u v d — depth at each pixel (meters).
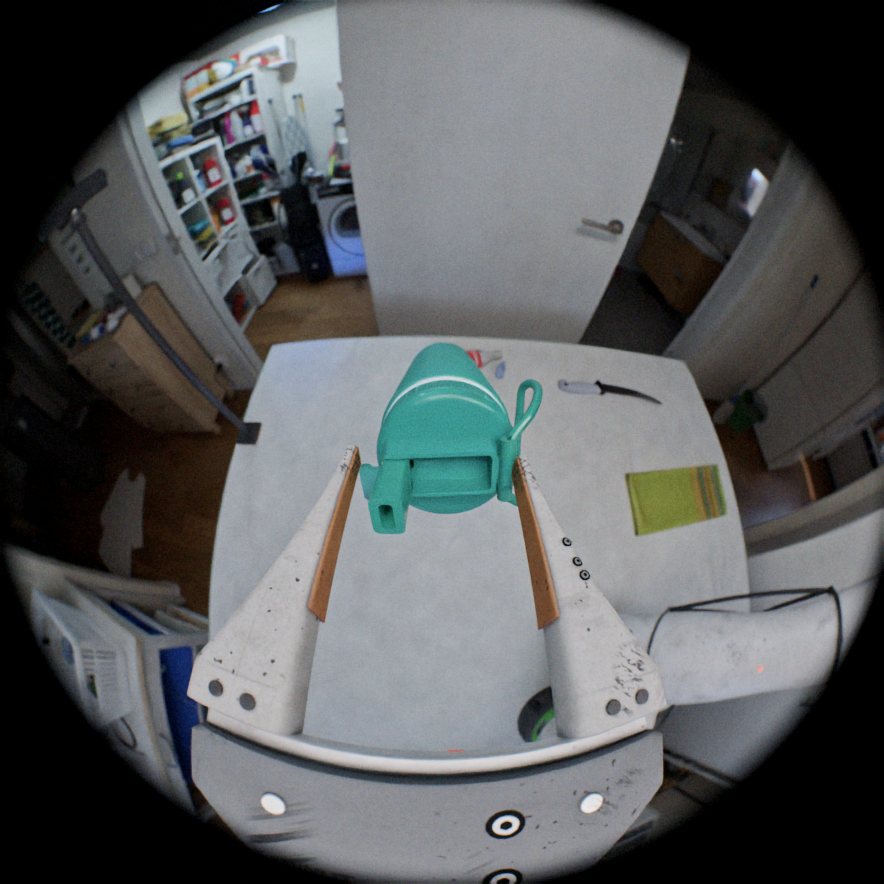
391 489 0.100
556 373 0.719
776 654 0.086
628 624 0.263
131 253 0.568
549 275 0.831
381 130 0.463
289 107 1.020
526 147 0.475
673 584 0.466
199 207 1.037
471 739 0.337
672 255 1.666
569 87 0.291
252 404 0.657
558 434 0.636
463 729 0.349
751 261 0.668
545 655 0.420
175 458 1.338
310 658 0.057
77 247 0.374
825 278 0.446
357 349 0.741
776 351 1.075
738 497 1.288
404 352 0.736
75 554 0.866
